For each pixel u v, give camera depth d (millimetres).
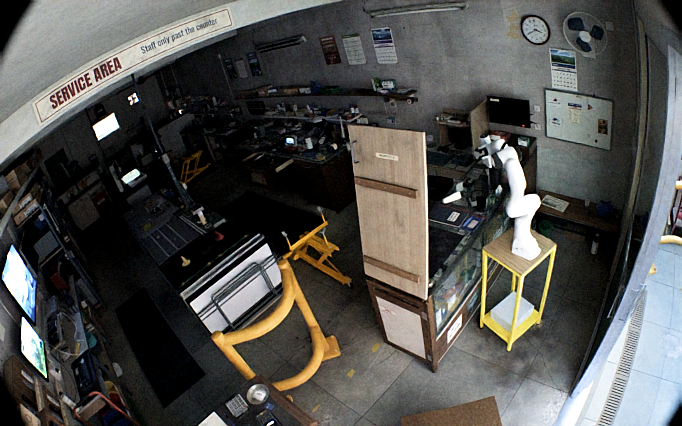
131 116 9379
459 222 2553
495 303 2963
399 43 3684
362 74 4339
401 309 2347
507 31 2745
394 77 4035
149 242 3787
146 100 9611
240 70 6141
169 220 4124
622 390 1767
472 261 2907
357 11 3758
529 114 2916
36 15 451
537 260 2062
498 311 2597
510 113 3062
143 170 8189
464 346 2696
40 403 1201
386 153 1832
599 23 2013
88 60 1658
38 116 1519
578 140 2837
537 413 1972
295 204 5304
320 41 4448
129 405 2452
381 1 3460
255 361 3064
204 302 2888
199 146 8639
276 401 1699
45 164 7548
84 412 1828
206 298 2897
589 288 2703
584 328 2396
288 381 2372
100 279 4931
